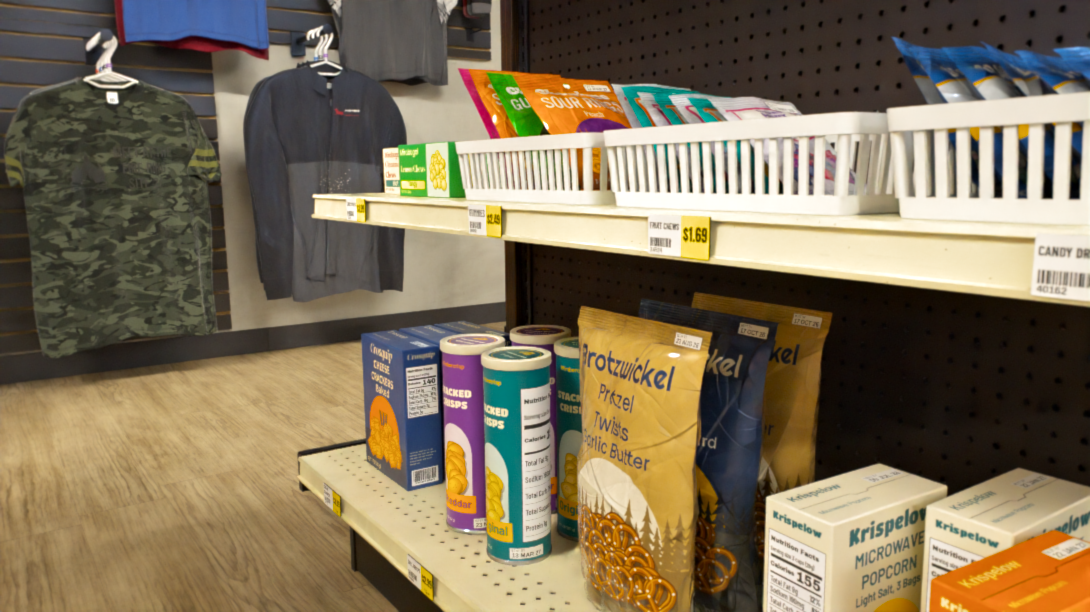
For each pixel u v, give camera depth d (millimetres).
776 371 837
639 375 748
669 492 734
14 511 1663
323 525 1573
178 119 2584
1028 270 417
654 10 1166
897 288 900
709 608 822
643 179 693
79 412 2348
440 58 3250
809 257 523
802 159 559
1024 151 466
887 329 915
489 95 958
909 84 867
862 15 957
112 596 1322
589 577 826
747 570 800
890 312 910
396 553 1019
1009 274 424
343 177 2912
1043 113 429
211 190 2935
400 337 1219
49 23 2612
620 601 790
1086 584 504
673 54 1144
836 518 598
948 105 467
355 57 3067
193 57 2851
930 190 529
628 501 763
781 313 852
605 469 785
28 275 2662
